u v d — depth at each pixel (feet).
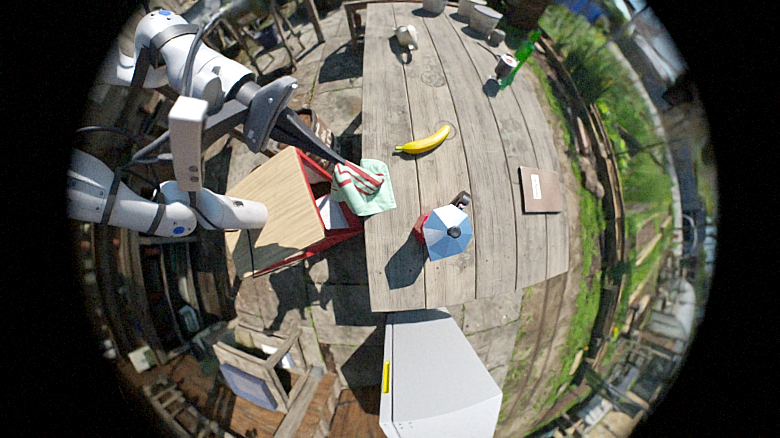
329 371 3.521
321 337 3.645
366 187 1.098
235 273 3.754
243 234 1.435
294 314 3.688
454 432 0.895
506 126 1.453
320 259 3.833
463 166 1.408
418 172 1.403
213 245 3.817
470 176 1.401
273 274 3.777
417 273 1.330
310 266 3.816
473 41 1.592
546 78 4.410
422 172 1.401
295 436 1.197
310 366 3.417
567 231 1.359
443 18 1.654
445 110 1.458
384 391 1.439
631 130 3.692
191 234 3.827
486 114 1.462
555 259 1.333
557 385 3.171
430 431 0.908
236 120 0.379
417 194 1.384
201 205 0.745
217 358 1.775
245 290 3.718
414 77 1.496
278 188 1.478
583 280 3.746
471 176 1.401
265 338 3.102
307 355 3.567
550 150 1.441
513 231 1.361
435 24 1.625
